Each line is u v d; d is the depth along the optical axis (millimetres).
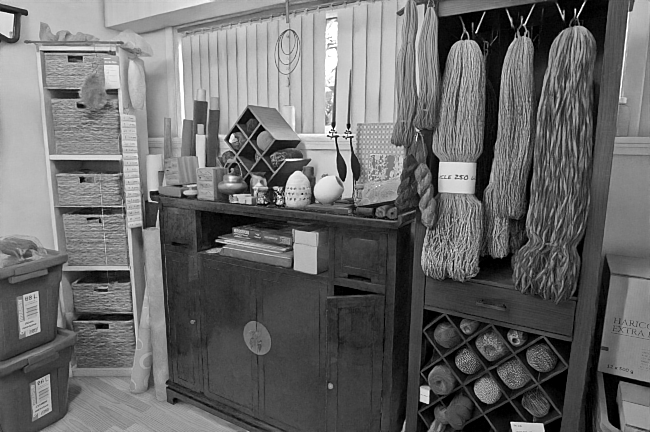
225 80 2438
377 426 1518
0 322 1706
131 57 2247
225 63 2419
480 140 1189
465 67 1179
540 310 1151
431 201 1217
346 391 1474
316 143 1997
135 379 2208
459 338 1326
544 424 1185
